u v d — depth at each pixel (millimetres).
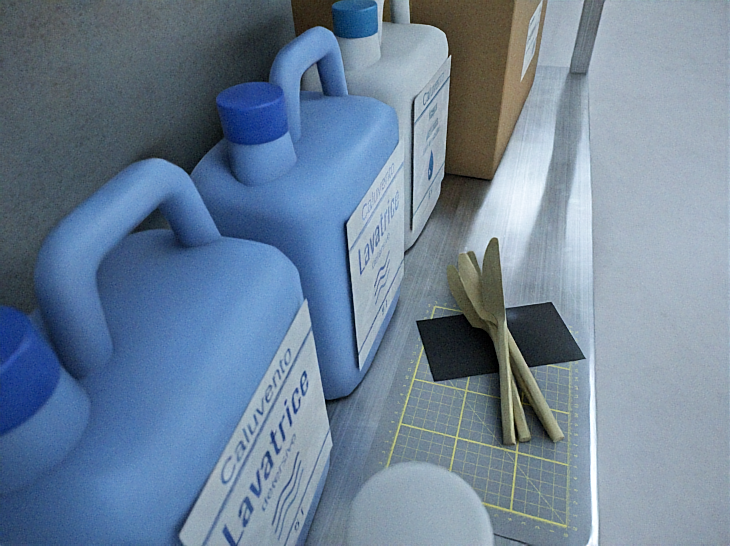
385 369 493
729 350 738
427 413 451
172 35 669
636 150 1186
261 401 254
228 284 258
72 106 541
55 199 540
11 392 165
